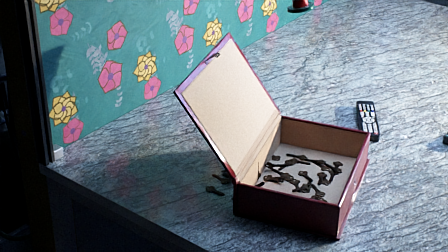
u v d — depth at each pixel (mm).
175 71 2219
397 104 2155
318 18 2694
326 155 1908
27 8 1665
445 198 1769
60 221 1957
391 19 2687
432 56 2427
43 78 1769
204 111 1657
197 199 1758
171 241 1671
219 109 1706
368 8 2775
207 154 1924
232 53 1841
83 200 1847
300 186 1791
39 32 1754
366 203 1750
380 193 1784
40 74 1759
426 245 1623
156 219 1692
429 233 1658
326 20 2678
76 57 1875
